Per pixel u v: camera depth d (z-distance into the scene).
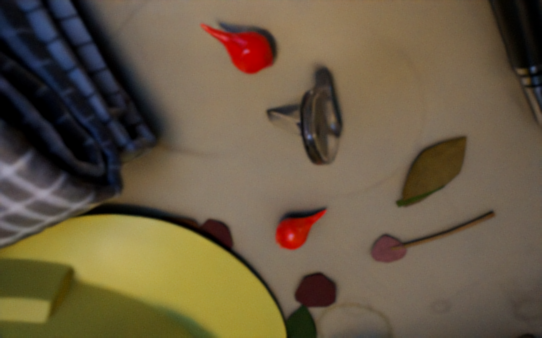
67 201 0.112
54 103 0.117
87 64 0.139
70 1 0.135
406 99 0.147
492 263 0.183
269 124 0.159
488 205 0.167
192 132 0.165
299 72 0.147
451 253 0.183
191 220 0.191
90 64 0.139
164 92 0.157
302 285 0.203
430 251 0.184
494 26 0.131
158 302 0.188
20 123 0.105
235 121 0.160
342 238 0.186
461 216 0.171
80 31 0.135
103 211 0.194
